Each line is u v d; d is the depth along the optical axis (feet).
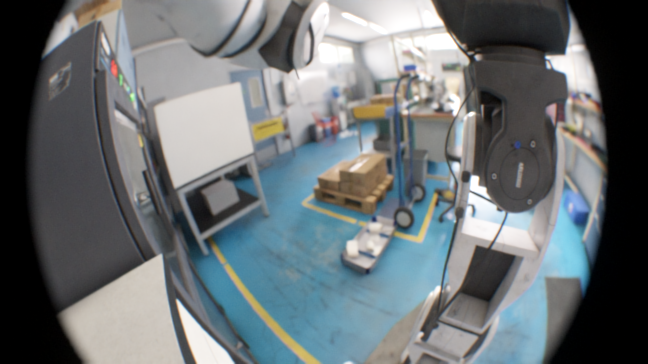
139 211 0.800
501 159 0.438
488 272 0.593
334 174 7.161
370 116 7.416
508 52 0.310
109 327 0.229
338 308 3.178
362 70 21.200
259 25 0.391
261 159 14.404
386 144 8.280
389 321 2.624
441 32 14.601
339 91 18.774
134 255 0.684
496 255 0.546
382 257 4.157
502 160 0.435
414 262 3.701
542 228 0.311
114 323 0.266
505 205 0.455
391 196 6.561
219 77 10.990
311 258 4.668
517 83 0.303
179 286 0.978
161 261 0.725
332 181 6.764
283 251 5.089
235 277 4.292
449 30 0.458
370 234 4.872
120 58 1.441
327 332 2.723
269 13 0.429
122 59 1.563
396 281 3.407
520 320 1.078
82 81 0.327
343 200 6.528
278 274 4.300
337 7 11.223
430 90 6.793
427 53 11.762
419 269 3.472
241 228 6.500
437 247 3.830
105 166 0.557
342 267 4.185
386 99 8.042
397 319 2.605
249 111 13.206
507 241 0.451
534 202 0.333
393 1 10.146
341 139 16.296
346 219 5.948
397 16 13.057
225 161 5.536
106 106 0.519
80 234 0.365
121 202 0.645
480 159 0.581
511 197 0.426
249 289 3.903
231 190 6.589
